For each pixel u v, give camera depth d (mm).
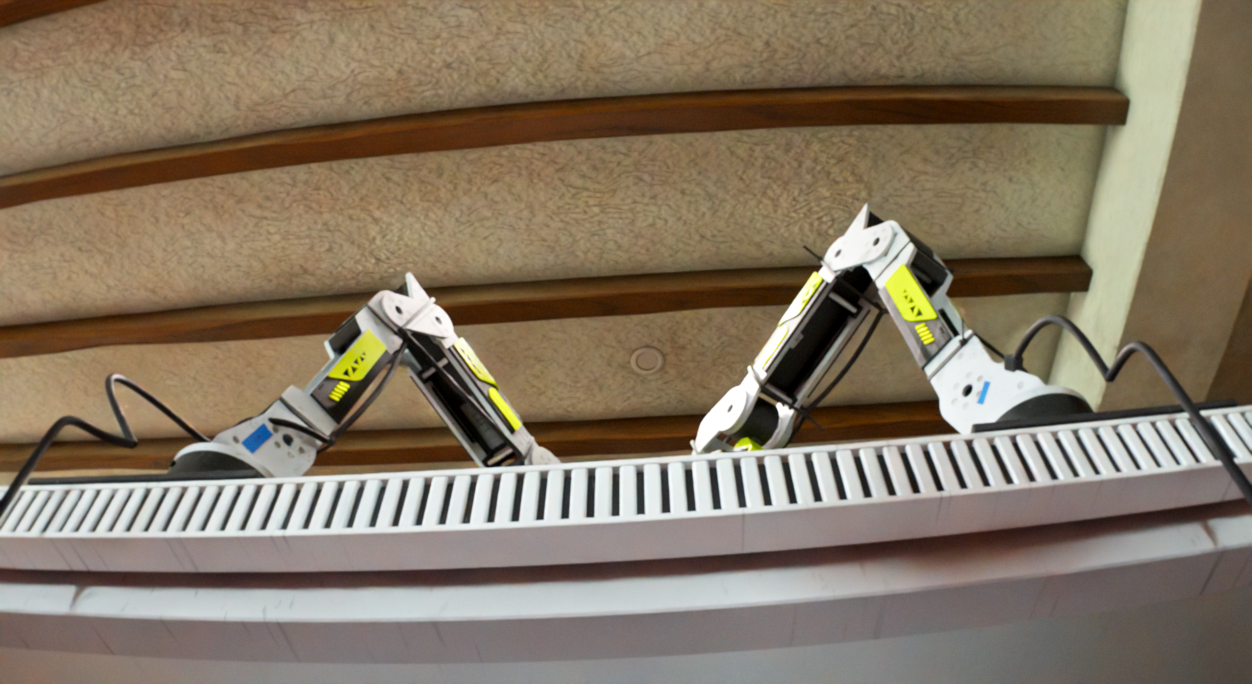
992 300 2070
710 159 1859
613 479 444
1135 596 422
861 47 1700
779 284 1962
